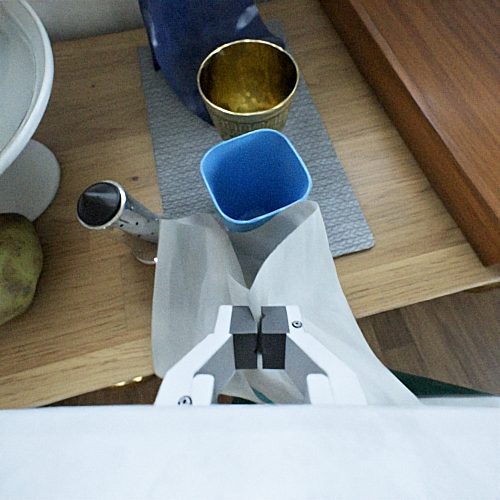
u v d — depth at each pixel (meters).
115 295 0.255
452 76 0.321
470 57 0.329
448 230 0.266
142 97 0.338
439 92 0.314
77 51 0.368
